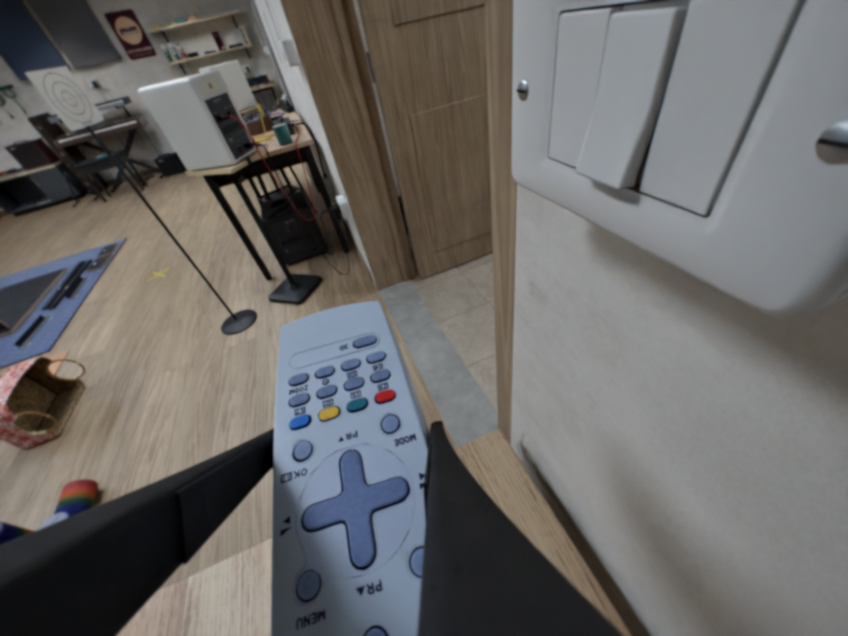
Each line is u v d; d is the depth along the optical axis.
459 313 1.737
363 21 1.207
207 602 0.355
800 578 0.147
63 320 2.385
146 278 2.658
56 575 0.055
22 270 3.248
